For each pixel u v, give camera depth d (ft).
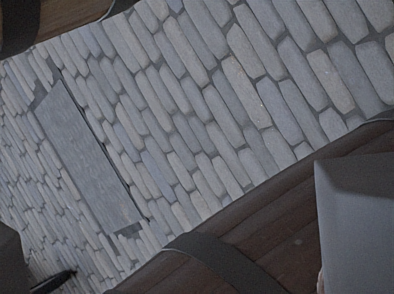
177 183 11.812
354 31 7.278
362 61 7.359
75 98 13.357
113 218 14.587
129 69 11.304
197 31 9.397
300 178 4.861
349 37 7.370
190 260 4.610
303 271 4.350
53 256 19.187
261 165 9.694
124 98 11.822
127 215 13.955
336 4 7.292
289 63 8.256
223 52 9.152
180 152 11.191
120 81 11.704
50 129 15.032
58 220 17.402
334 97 7.947
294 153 9.009
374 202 0.322
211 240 4.658
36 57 13.867
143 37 10.475
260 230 4.592
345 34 7.399
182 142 11.019
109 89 12.104
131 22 10.544
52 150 15.559
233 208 4.910
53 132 14.978
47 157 15.985
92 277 17.389
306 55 8.020
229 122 9.758
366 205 0.327
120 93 11.915
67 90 13.461
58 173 15.921
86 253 16.951
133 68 11.152
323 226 0.412
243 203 4.902
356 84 7.586
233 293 4.345
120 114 12.203
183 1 9.302
